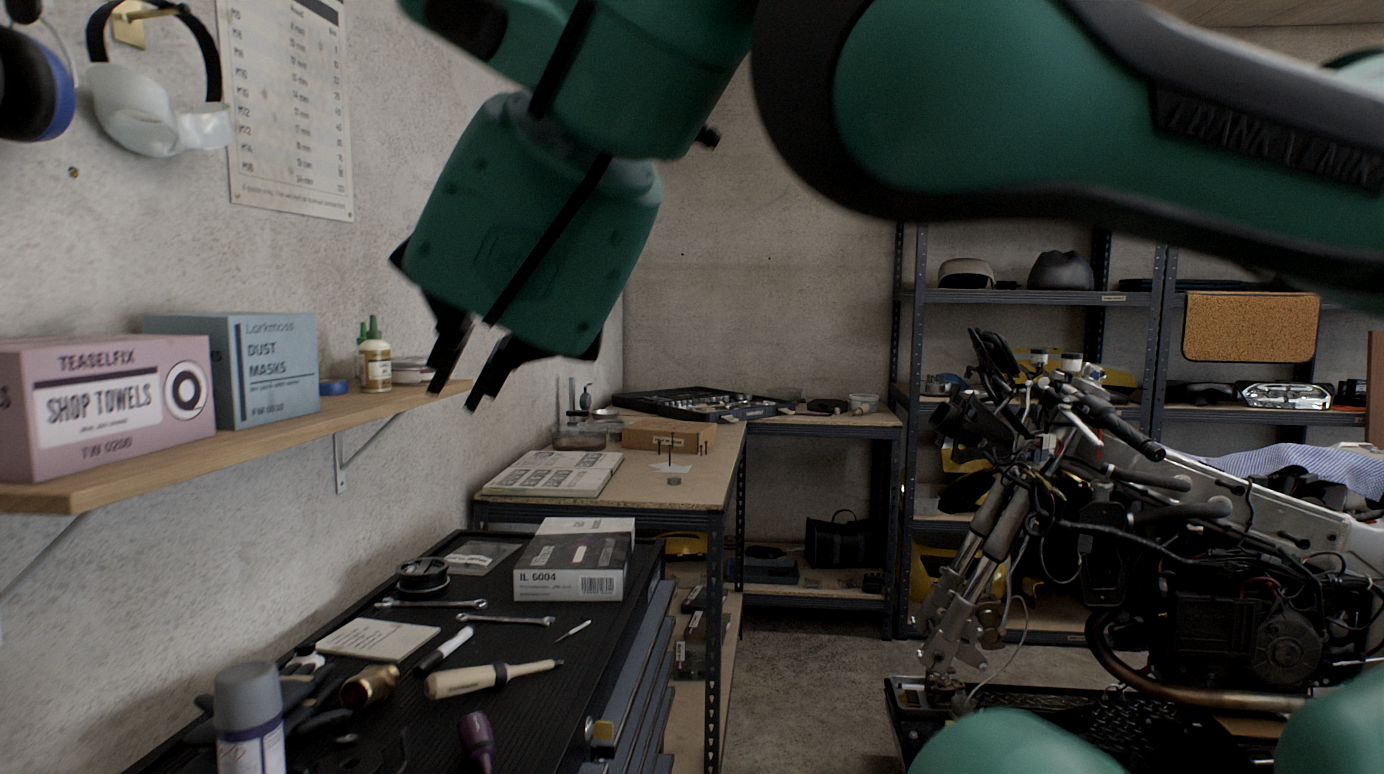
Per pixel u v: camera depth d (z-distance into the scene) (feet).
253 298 3.538
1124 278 11.089
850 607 10.010
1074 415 5.167
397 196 4.828
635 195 1.145
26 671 2.533
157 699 3.059
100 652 2.798
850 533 10.821
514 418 7.090
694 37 0.953
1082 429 4.988
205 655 3.304
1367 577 5.186
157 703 3.060
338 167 4.166
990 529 6.346
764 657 9.525
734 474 7.350
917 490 11.261
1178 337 11.133
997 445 5.370
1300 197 0.782
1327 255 0.824
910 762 6.106
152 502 3.002
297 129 3.809
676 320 11.738
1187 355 9.238
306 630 4.009
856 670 9.224
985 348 5.733
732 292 11.607
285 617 3.834
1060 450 5.302
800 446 11.834
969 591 5.763
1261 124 0.730
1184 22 10.355
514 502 5.984
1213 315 9.151
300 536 3.937
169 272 3.052
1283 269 0.844
